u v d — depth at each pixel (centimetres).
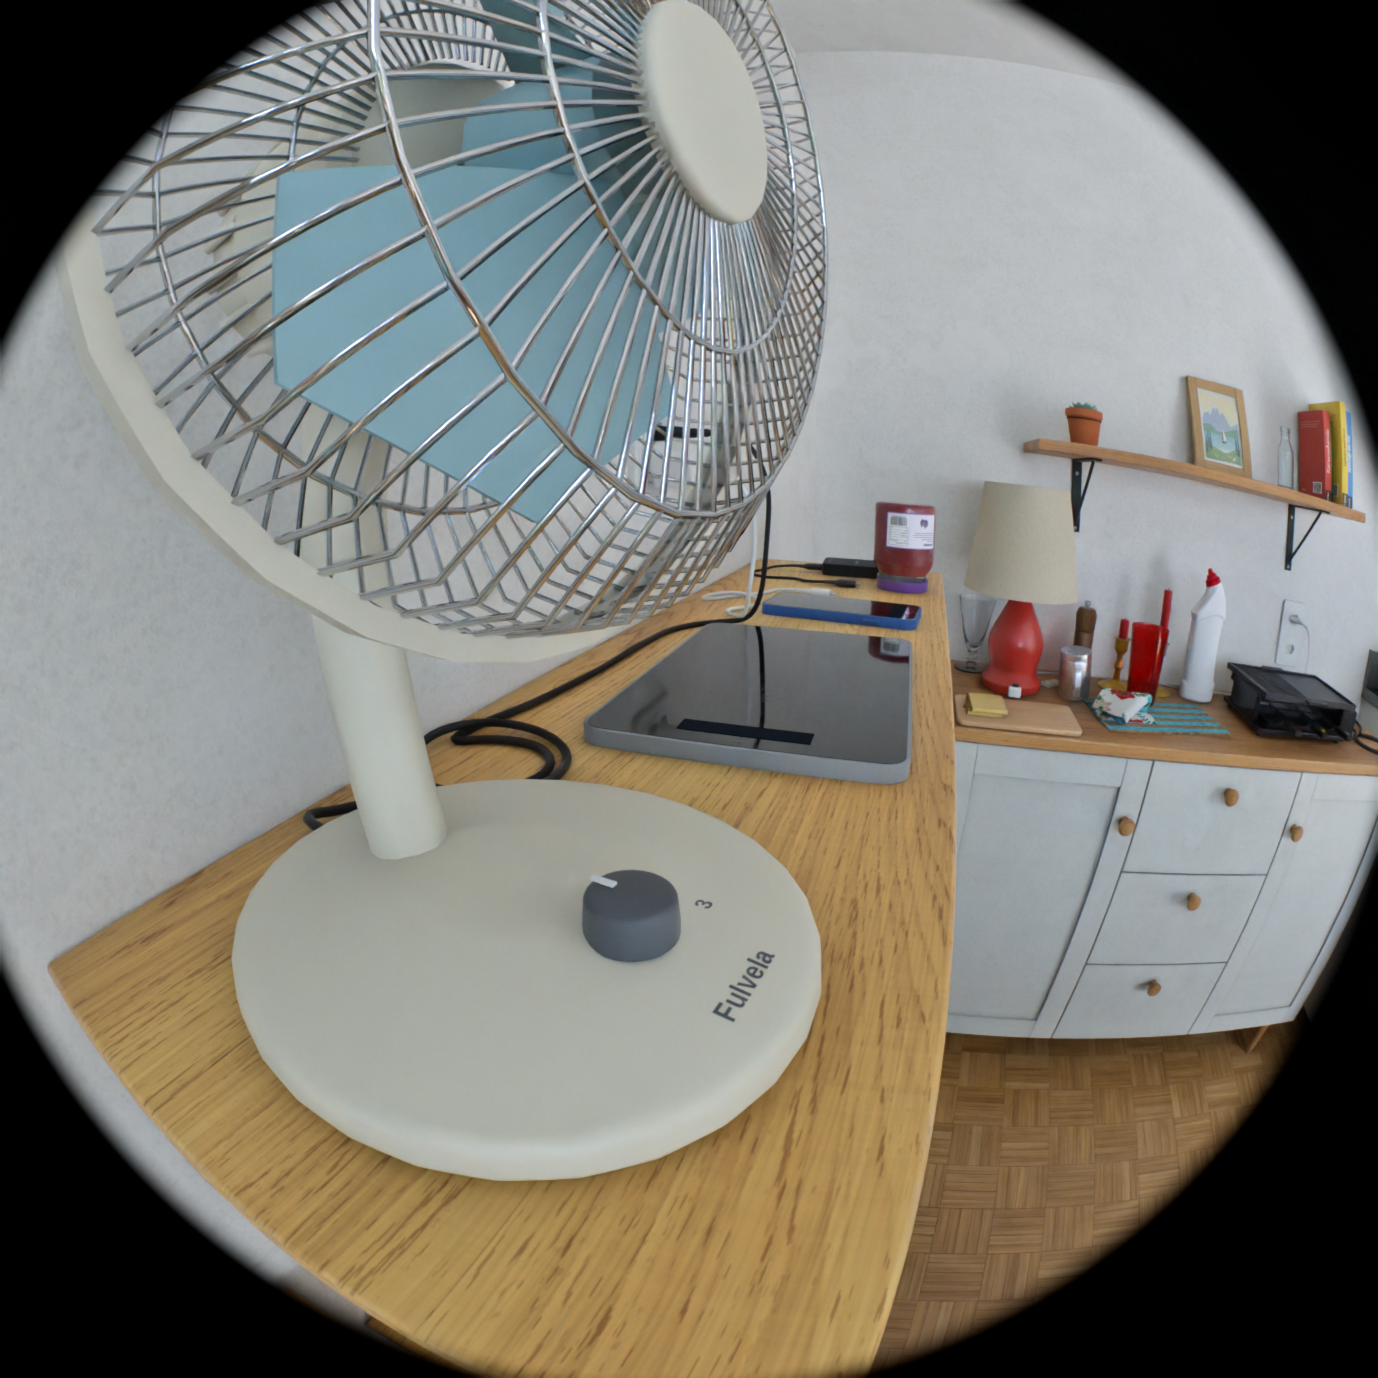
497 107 6.0
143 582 19.1
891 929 20.5
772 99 93.8
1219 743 90.3
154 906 18.7
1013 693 116.8
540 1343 7.0
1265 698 87.7
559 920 17.0
